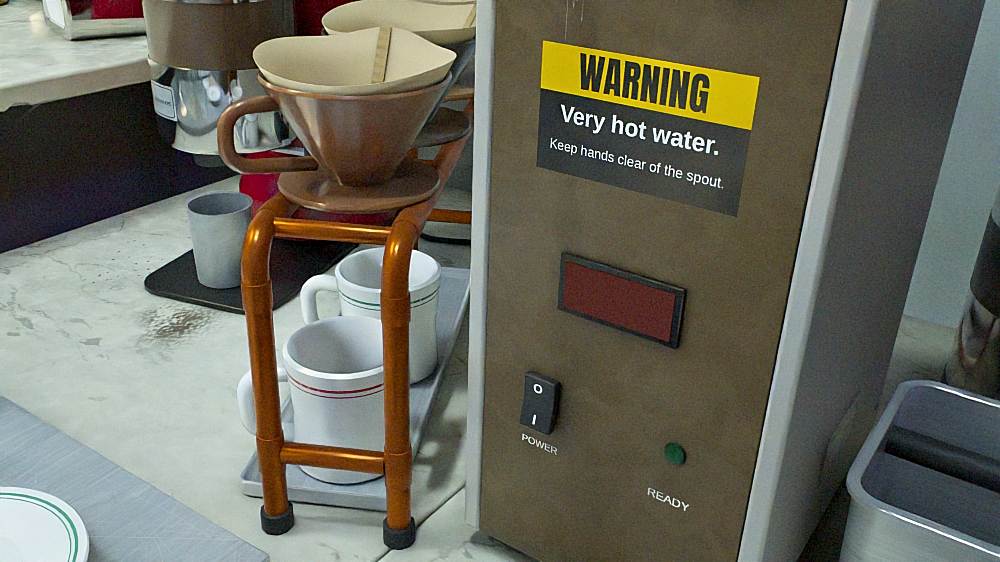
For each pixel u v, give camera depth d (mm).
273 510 597
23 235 1331
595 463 508
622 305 456
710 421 454
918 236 612
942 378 769
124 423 709
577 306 472
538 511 547
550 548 552
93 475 621
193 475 655
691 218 421
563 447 517
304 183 567
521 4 433
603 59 418
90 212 1410
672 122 409
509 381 523
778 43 372
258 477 649
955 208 858
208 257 882
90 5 1098
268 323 540
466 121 697
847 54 357
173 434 698
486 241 496
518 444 537
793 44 368
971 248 862
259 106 527
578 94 432
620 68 415
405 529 592
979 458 536
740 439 448
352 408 615
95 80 1008
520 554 595
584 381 492
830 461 564
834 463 584
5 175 1285
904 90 433
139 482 616
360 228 529
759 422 439
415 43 592
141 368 779
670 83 403
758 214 402
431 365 770
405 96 512
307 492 626
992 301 690
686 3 388
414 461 678
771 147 388
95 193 1408
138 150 1450
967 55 565
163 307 876
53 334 825
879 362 627
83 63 1016
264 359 548
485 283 507
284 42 577
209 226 866
